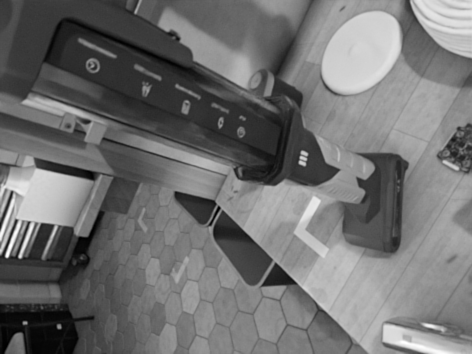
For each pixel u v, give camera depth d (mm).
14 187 444
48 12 142
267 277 996
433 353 256
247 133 221
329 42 456
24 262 2576
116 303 2395
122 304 2338
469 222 307
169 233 2121
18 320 2588
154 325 2017
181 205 1367
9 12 135
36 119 378
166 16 419
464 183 316
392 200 329
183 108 190
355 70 416
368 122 399
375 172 324
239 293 1593
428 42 370
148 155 480
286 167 236
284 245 446
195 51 455
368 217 336
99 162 449
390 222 330
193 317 1791
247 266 1118
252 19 478
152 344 1989
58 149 417
